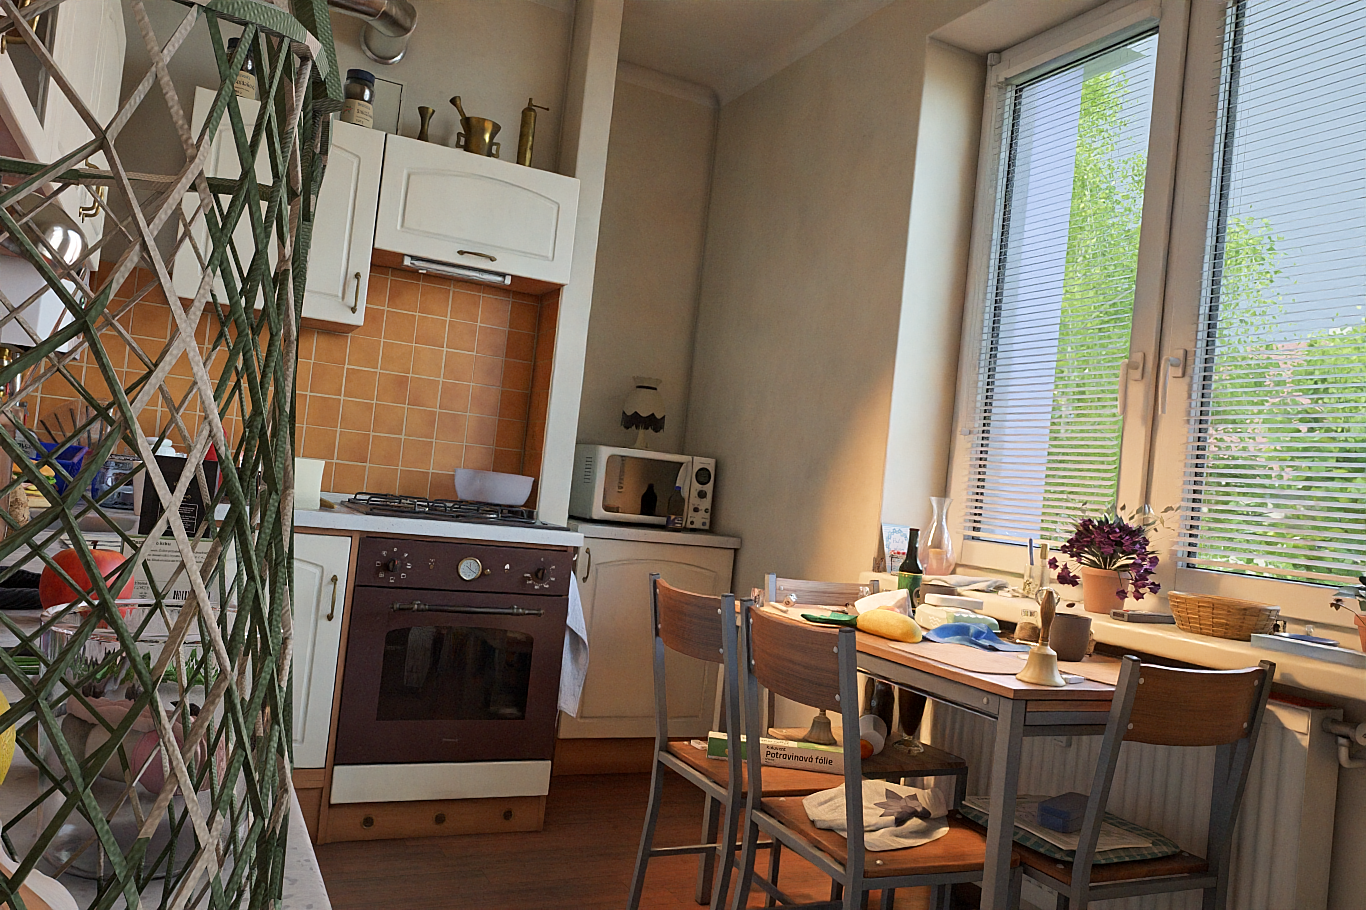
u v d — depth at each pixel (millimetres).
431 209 3005
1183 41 2501
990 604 2502
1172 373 2405
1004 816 1668
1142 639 2105
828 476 3278
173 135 2975
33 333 314
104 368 160
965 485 3013
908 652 1958
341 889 2387
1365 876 1855
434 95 3306
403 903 2347
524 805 2899
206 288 173
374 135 2929
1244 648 1911
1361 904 1856
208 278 173
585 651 3007
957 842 1856
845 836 1809
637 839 2933
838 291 3342
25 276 2392
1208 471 2281
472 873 2562
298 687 2611
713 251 4196
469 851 2707
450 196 3029
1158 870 1828
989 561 2891
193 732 171
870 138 3273
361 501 3208
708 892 2521
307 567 2617
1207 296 2344
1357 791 1883
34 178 157
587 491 3731
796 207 3640
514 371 3436
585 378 4064
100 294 160
